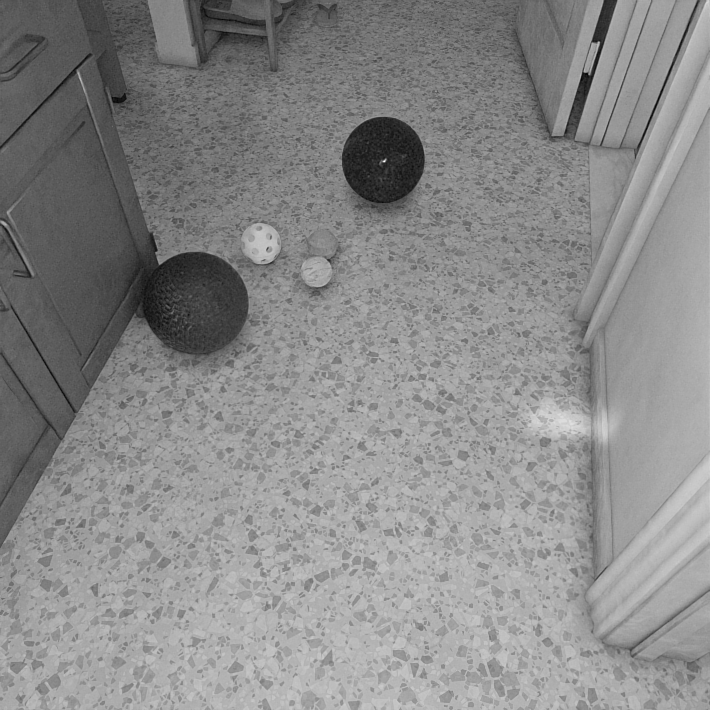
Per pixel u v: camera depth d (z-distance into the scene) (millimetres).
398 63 2212
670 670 1025
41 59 912
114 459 1250
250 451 1264
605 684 1012
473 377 1382
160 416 1313
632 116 1839
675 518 804
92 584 1100
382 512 1187
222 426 1299
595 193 1776
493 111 2031
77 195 1060
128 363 1396
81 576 1109
